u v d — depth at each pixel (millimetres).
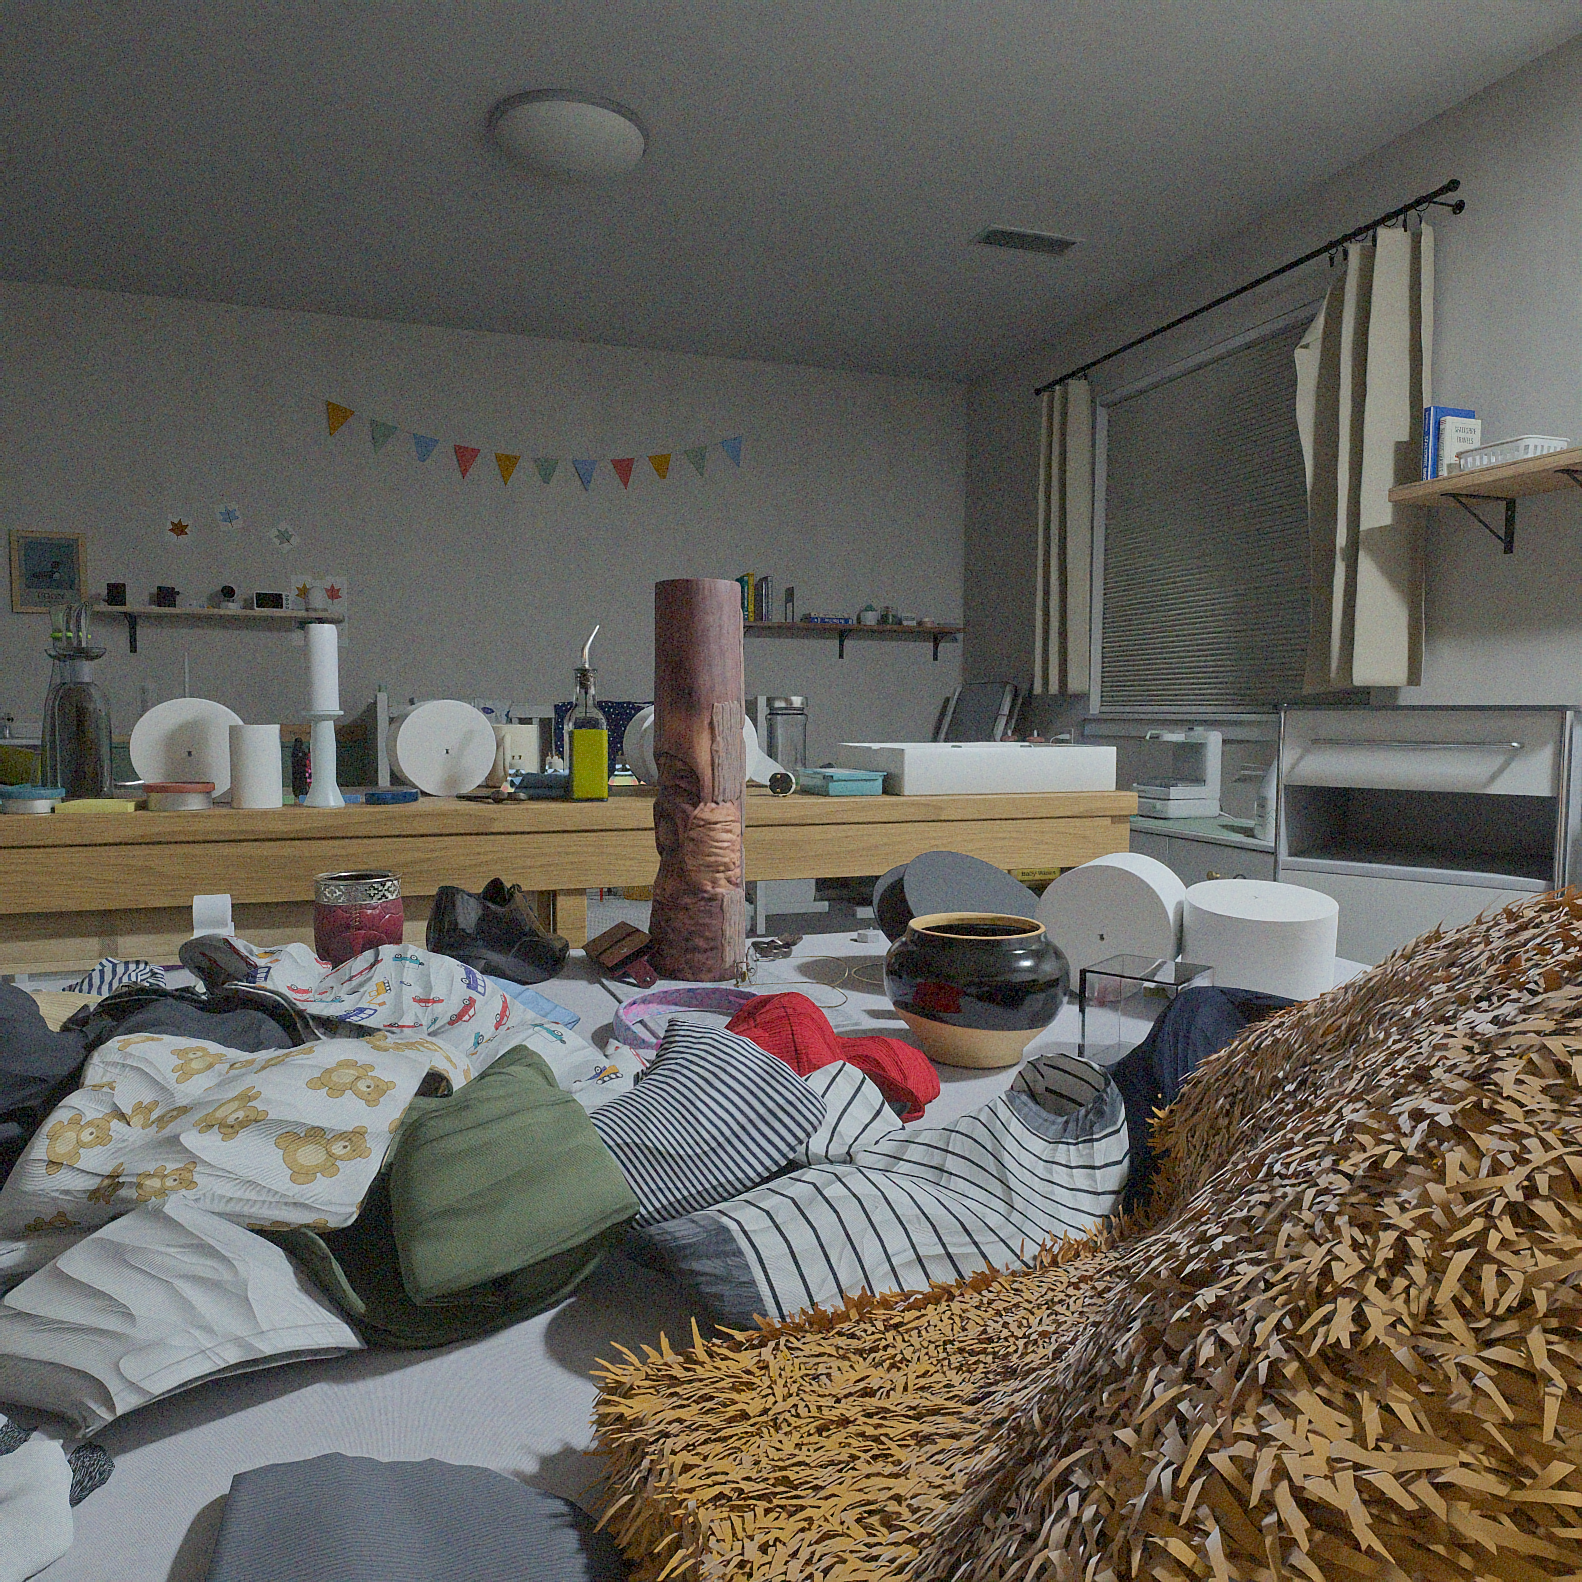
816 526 5338
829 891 5284
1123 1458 202
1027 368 5009
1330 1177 236
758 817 1545
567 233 3819
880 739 5513
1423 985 368
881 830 1609
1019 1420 348
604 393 4987
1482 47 2730
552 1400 464
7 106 3031
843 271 4136
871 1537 329
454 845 1425
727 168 3357
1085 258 4007
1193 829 3341
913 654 5539
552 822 1458
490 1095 552
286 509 4614
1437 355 3049
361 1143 535
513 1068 633
